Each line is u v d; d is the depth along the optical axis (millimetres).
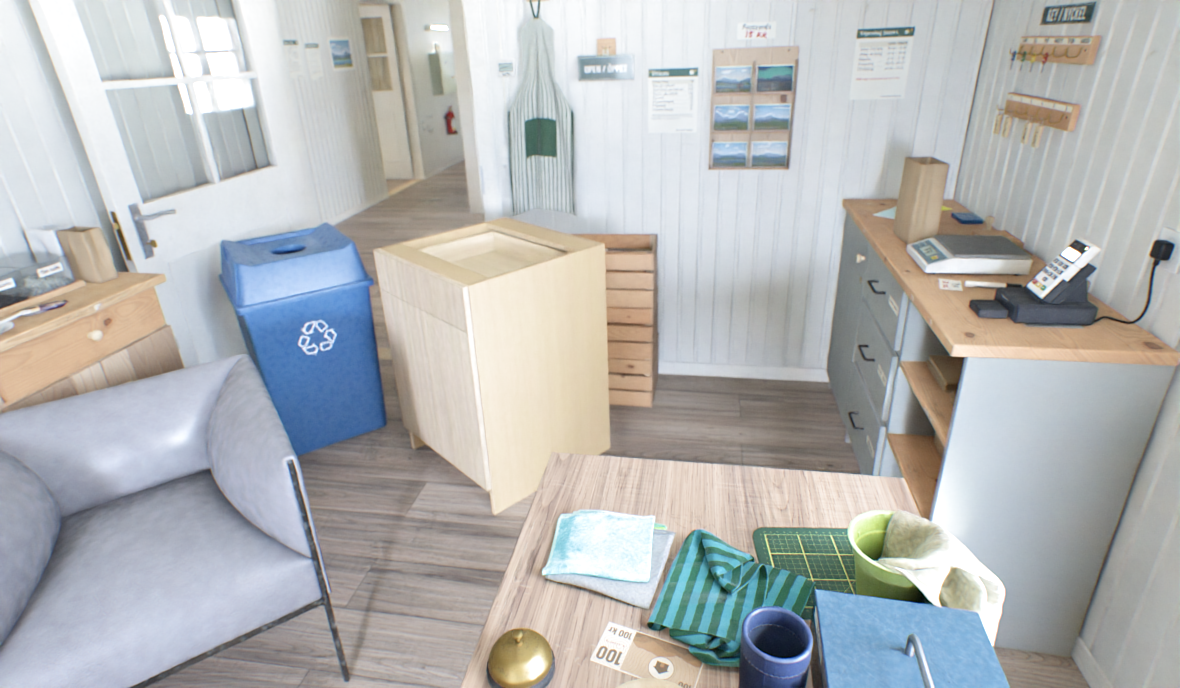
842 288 2810
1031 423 1529
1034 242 2056
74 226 2171
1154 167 1547
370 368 2795
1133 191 1605
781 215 2904
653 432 2832
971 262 1863
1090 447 1528
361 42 6696
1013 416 1530
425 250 2519
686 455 2669
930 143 2682
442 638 1889
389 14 7535
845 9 2545
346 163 6524
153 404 1805
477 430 2226
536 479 2476
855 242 2596
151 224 2451
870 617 758
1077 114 1839
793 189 2850
